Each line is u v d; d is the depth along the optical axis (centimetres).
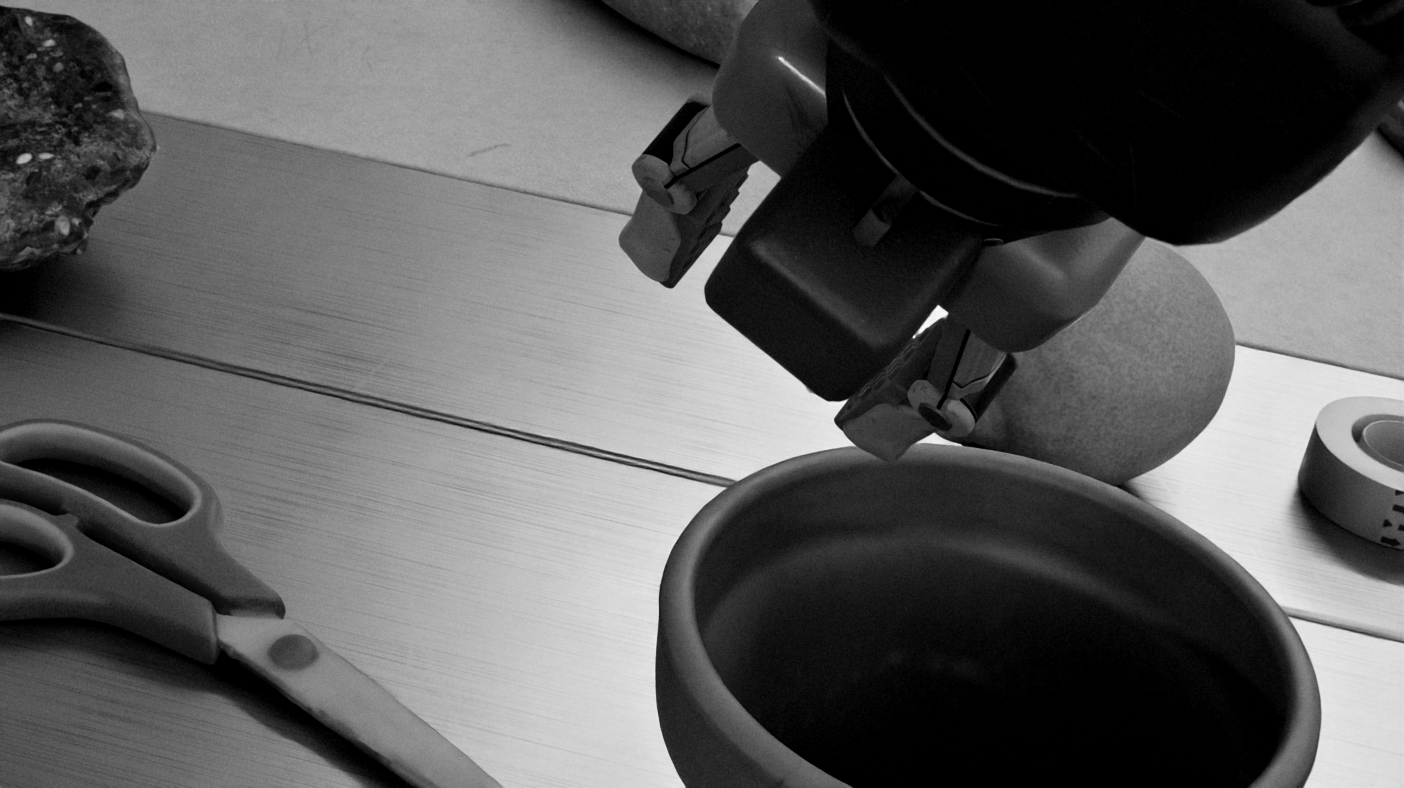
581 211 65.7
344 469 50.7
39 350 53.9
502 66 76.1
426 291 59.6
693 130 28.1
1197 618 34.9
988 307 23.1
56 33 59.2
